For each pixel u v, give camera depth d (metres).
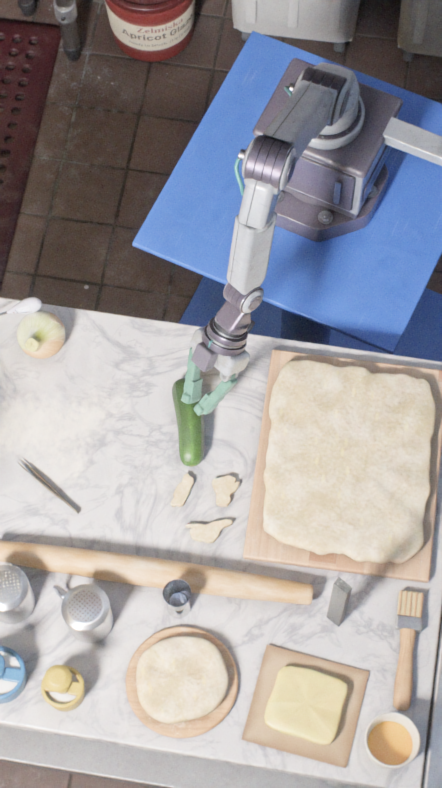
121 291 3.593
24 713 2.318
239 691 2.326
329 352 2.542
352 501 2.400
